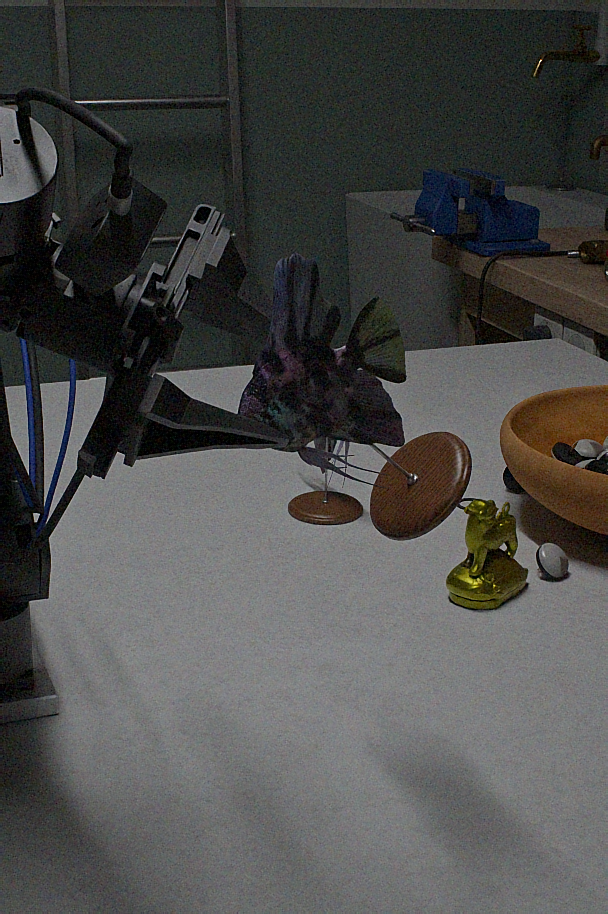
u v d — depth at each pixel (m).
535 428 1.344
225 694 0.977
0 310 0.703
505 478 1.360
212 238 0.742
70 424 0.889
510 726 0.942
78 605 1.107
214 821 0.832
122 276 0.638
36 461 0.901
